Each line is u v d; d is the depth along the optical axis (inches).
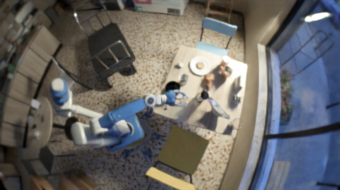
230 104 39.33
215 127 37.02
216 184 52.30
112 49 72.45
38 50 68.75
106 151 61.36
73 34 100.24
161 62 80.08
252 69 61.03
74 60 86.78
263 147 37.64
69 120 67.76
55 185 48.73
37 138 35.49
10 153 50.57
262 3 52.78
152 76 76.84
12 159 48.12
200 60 45.45
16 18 59.64
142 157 60.12
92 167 57.34
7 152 49.71
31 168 29.56
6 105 40.22
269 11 44.90
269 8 44.68
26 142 59.77
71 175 46.12
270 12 43.92
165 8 89.13
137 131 40.54
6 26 47.68
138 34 90.49
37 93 76.34
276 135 32.42
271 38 49.07
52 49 84.60
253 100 52.20
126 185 53.90
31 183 19.01
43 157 41.79
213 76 43.24
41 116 40.25
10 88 44.54
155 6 89.46
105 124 24.15
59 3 114.74
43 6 96.96
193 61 45.16
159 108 40.18
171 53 82.22
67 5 132.16
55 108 17.21
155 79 76.01
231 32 50.33
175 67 45.20
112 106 71.13
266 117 42.60
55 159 57.31
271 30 45.81
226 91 41.02
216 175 54.34
